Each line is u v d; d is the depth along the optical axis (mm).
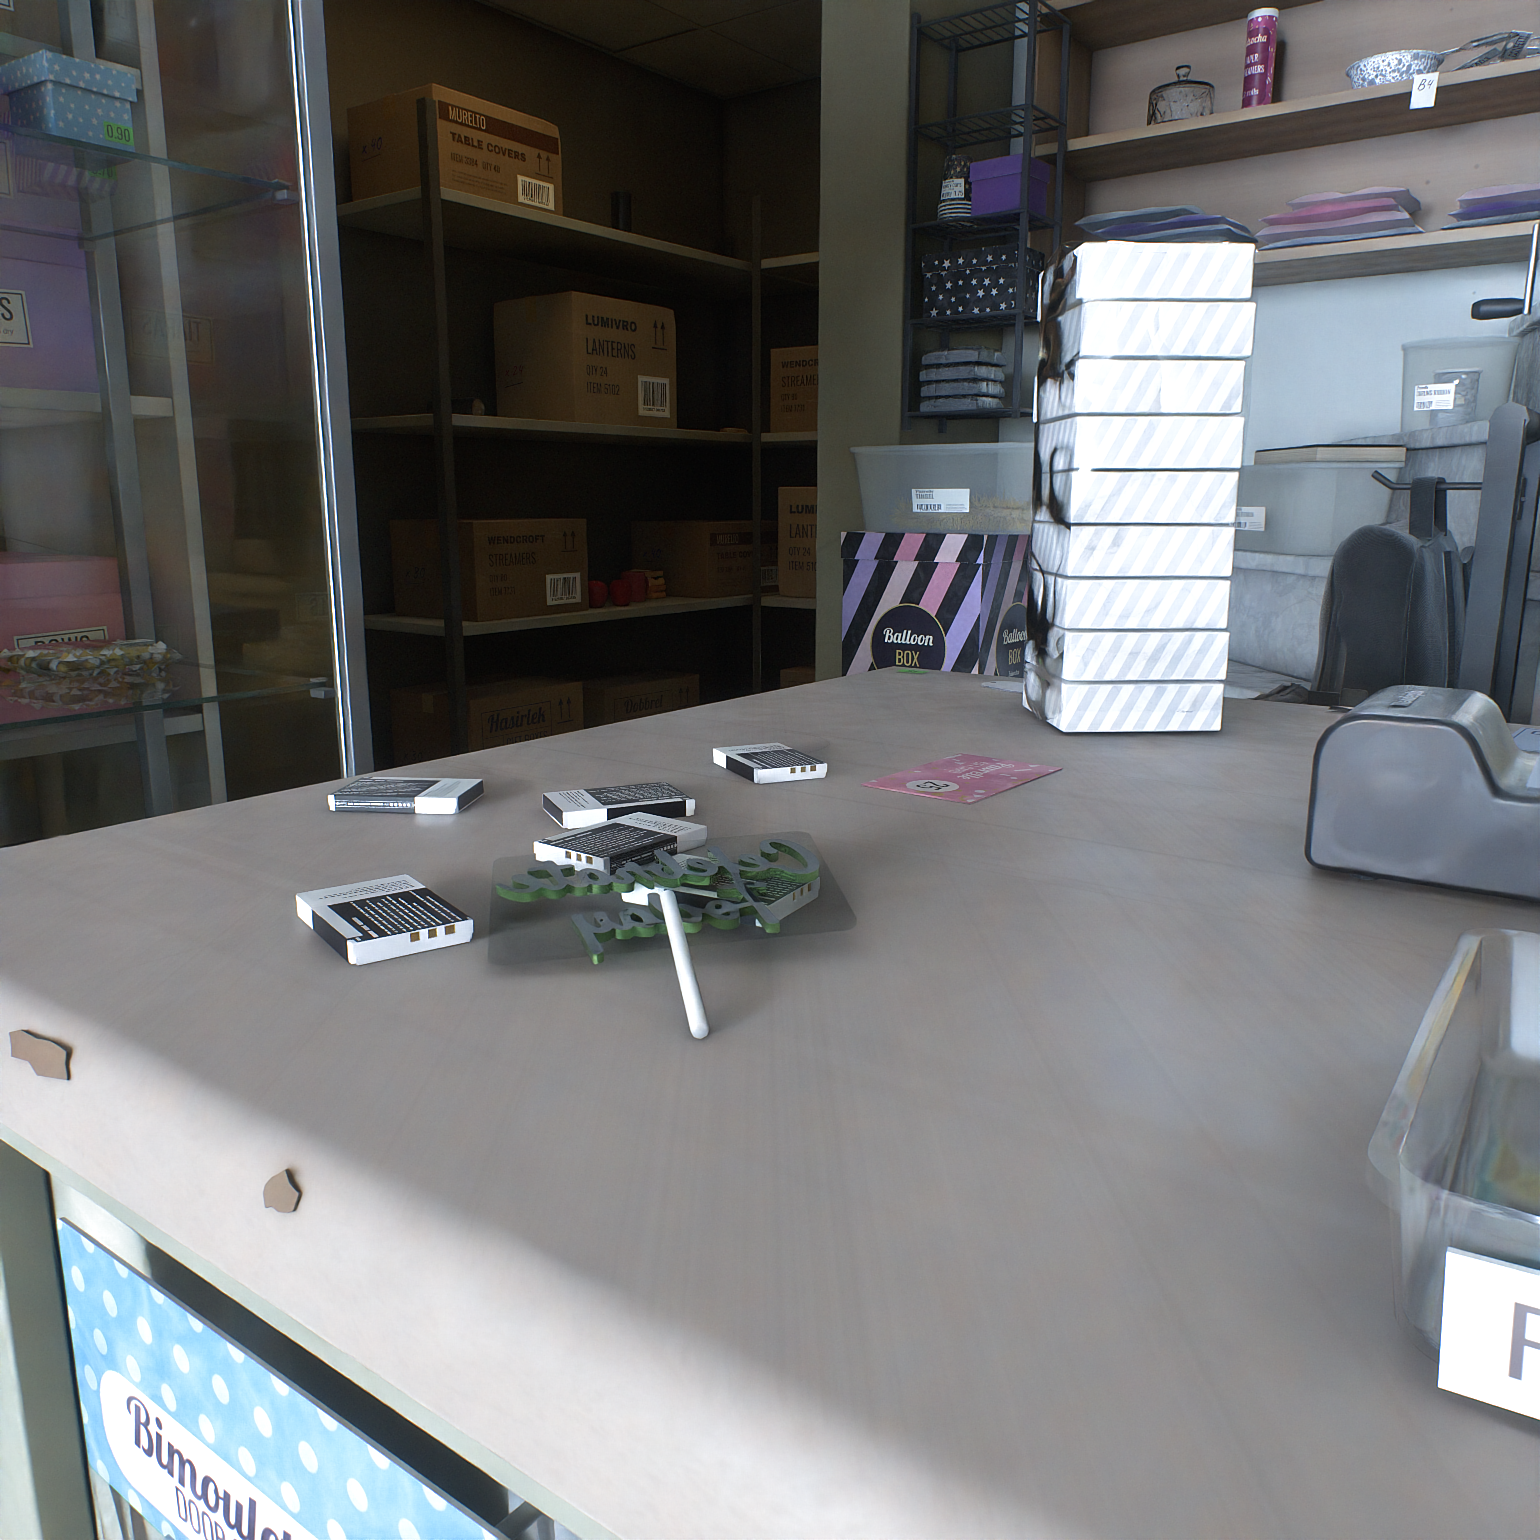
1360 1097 260
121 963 334
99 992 314
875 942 350
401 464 3766
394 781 518
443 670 3993
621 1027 294
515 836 459
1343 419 2394
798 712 725
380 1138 243
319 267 943
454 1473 284
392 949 336
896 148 2382
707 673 5072
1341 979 323
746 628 5065
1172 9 2331
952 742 636
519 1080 267
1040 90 2394
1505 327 2213
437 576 3563
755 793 526
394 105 3266
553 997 311
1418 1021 297
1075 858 432
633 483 4584
